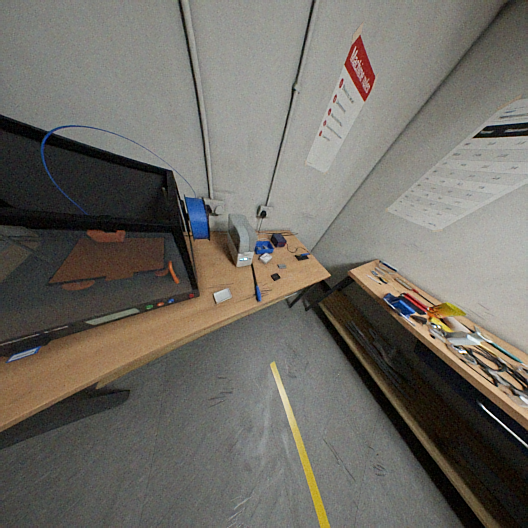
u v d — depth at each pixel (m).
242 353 1.114
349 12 0.601
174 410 0.841
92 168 0.438
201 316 0.536
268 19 0.511
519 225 0.902
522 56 0.897
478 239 0.982
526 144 0.879
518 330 0.967
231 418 0.881
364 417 1.131
